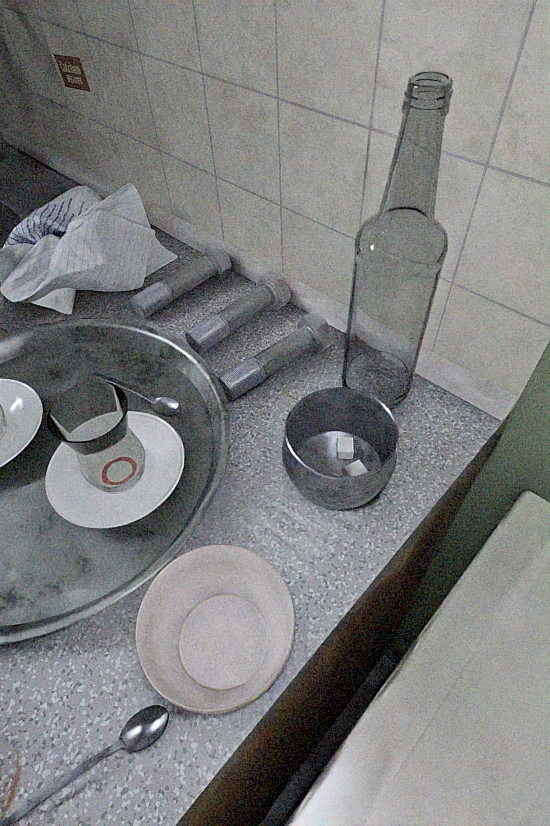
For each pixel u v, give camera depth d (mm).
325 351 531
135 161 668
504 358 444
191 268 583
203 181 593
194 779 308
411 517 409
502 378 459
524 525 464
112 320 543
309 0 376
